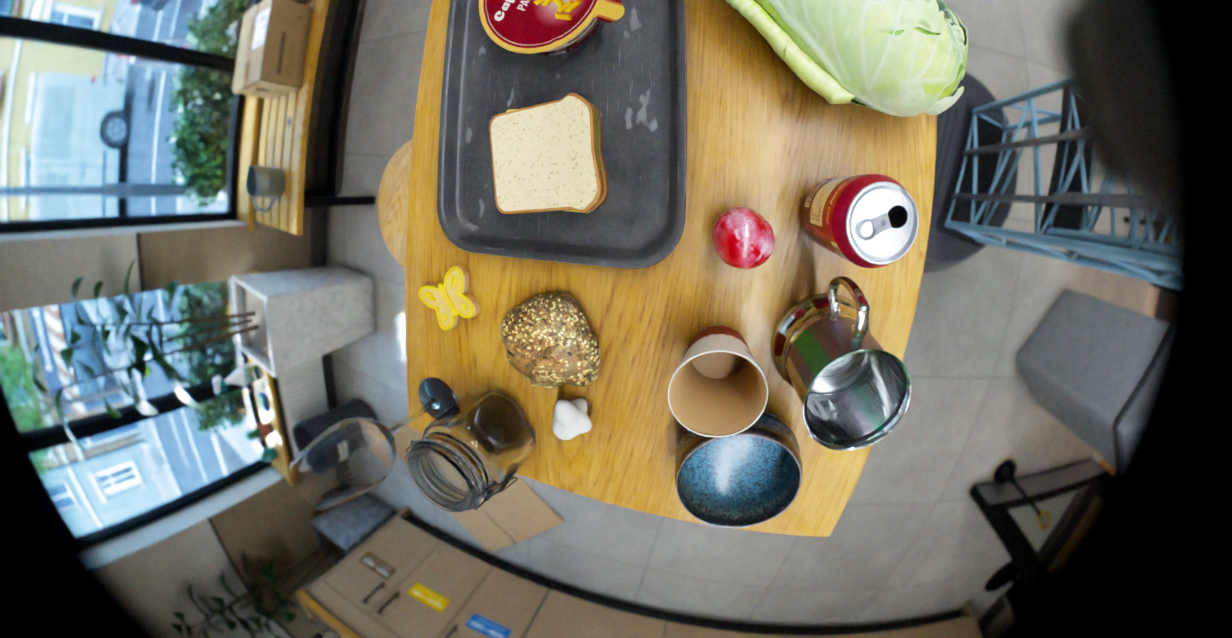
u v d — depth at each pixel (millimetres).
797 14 252
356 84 1819
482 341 451
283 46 1224
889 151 300
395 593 1179
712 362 355
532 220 421
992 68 876
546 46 356
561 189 374
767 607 1113
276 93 1342
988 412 855
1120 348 369
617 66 387
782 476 303
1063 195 348
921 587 834
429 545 1547
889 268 301
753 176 347
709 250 362
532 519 1504
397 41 1718
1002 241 554
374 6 1786
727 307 356
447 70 437
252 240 1486
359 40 1819
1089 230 277
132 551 546
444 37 465
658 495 377
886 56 216
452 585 1313
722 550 1211
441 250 468
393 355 1757
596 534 1404
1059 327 682
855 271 313
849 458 305
